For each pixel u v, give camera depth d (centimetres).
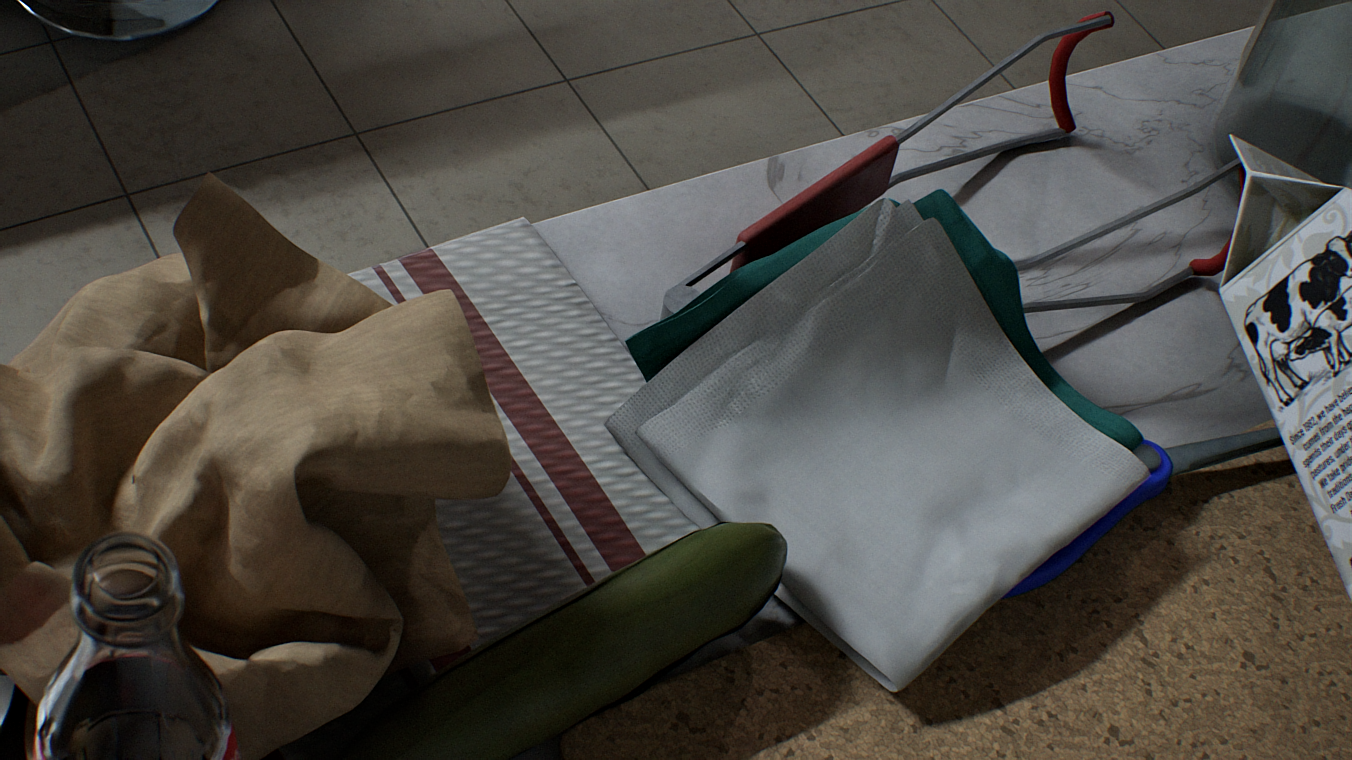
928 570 63.0
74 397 57.4
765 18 223.7
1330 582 68.2
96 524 57.4
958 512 64.7
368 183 194.6
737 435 66.2
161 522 54.8
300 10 210.4
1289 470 71.5
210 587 56.0
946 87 221.5
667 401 66.6
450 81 206.9
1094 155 82.2
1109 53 232.1
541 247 72.2
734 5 224.3
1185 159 83.2
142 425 58.6
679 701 60.2
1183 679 64.2
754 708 60.5
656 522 64.9
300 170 194.1
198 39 204.4
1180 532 68.5
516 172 199.4
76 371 57.8
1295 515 70.0
